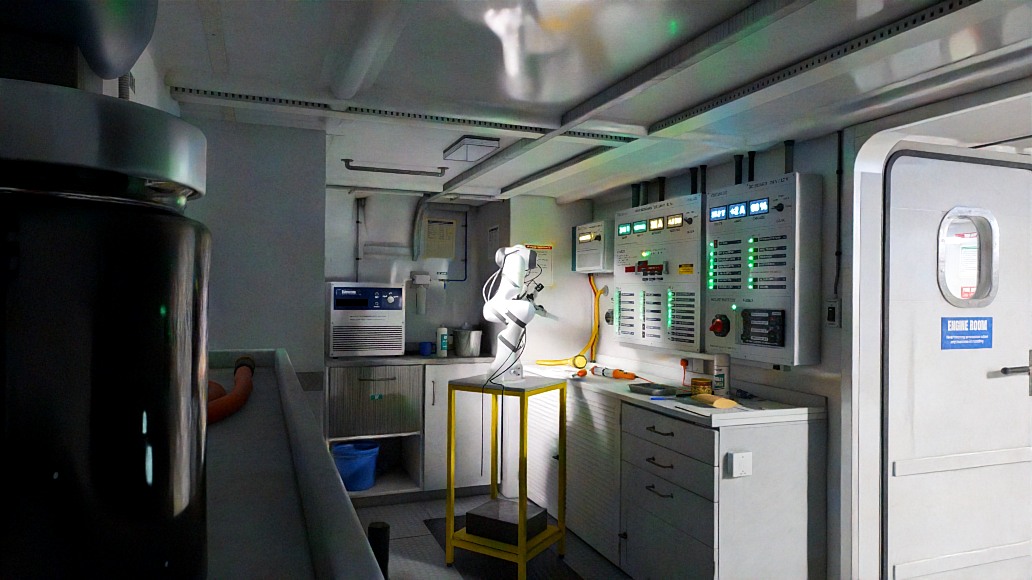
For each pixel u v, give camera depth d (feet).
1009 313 9.074
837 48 5.398
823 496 8.340
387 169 10.514
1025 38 5.269
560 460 10.537
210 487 1.012
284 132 7.873
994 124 7.866
